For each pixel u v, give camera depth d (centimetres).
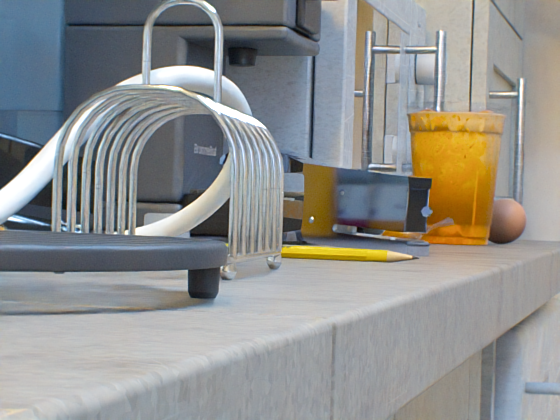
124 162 69.8
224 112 60.6
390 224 96.8
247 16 117.8
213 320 37.8
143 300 44.8
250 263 76.5
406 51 163.3
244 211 60.5
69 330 33.6
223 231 118.7
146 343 31.1
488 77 180.8
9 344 30.0
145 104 65.4
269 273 65.6
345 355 41.6
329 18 133.3
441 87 162.2
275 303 45.3
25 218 107.4
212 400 29.1
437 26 180.3
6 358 27.4
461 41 179.5
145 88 58.9
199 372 28.3
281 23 117.2
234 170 58.4
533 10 226.7
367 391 44.9
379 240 97.4
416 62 170.0
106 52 120.8
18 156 107.3
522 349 121.6
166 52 119.5
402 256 83.9
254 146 64.7
